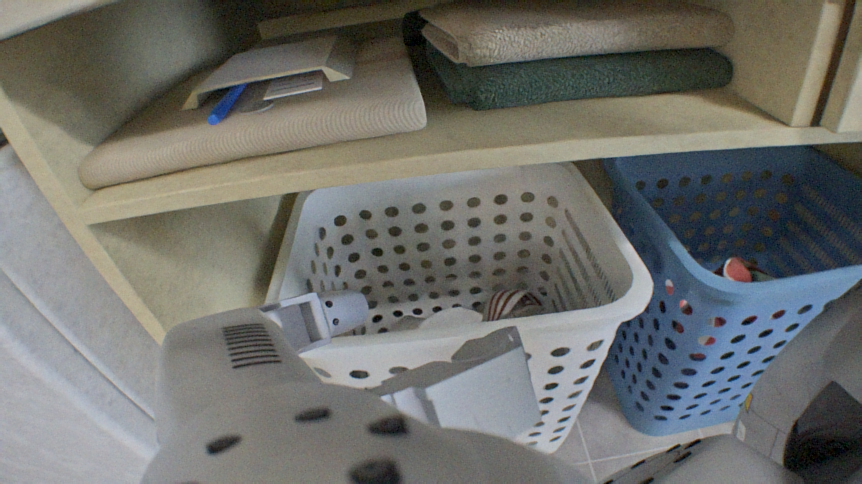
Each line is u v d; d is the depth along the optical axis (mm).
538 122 281
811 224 769
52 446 385
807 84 230
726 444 142
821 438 133
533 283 900
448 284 903
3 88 204
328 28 670
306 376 96
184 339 107
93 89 287
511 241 841
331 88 302
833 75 234
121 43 320
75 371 324
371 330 947
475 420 114
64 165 256
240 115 283
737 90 297
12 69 209
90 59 282
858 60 202
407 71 317
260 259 595
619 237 541
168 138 273
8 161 280
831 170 642
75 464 418
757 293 442
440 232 819
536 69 284
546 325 448
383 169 263
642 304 453
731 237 865
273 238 656
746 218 833
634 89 293
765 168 756
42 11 156
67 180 258
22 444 386
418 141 275
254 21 653
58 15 159
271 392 70
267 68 328
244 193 267
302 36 634
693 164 744
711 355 563
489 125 284
